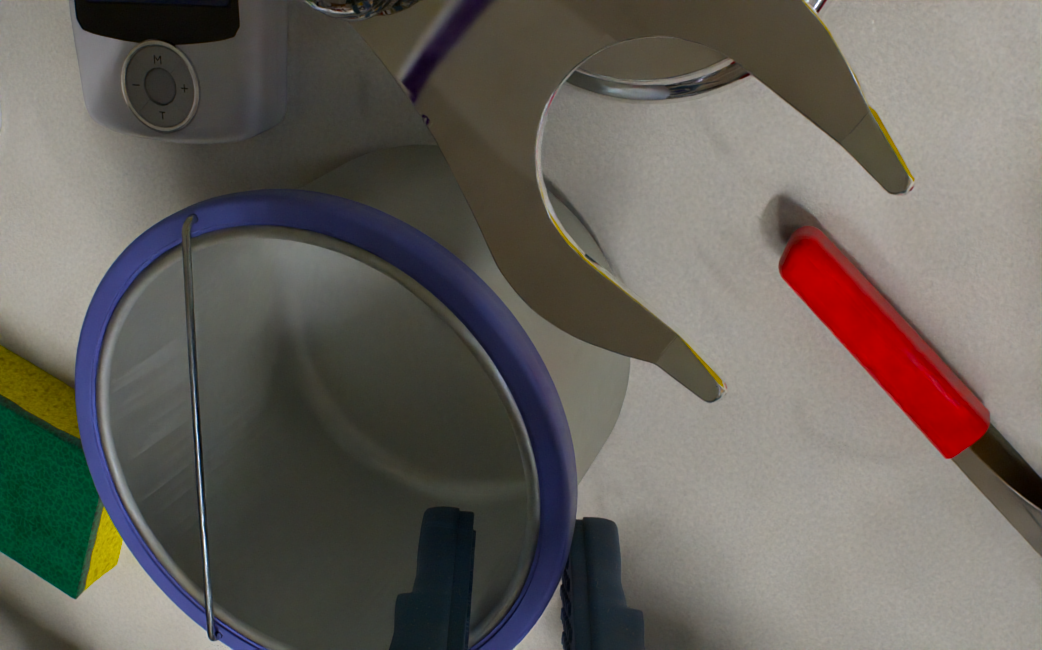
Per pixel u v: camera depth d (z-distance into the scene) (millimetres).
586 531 274
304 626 296
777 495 323
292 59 323
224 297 318
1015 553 306
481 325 238
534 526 251
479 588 296
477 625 267
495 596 278
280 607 299
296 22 319
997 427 296
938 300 290
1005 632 315
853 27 274
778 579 332
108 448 283
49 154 361
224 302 319
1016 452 294
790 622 335
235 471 321
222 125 314
